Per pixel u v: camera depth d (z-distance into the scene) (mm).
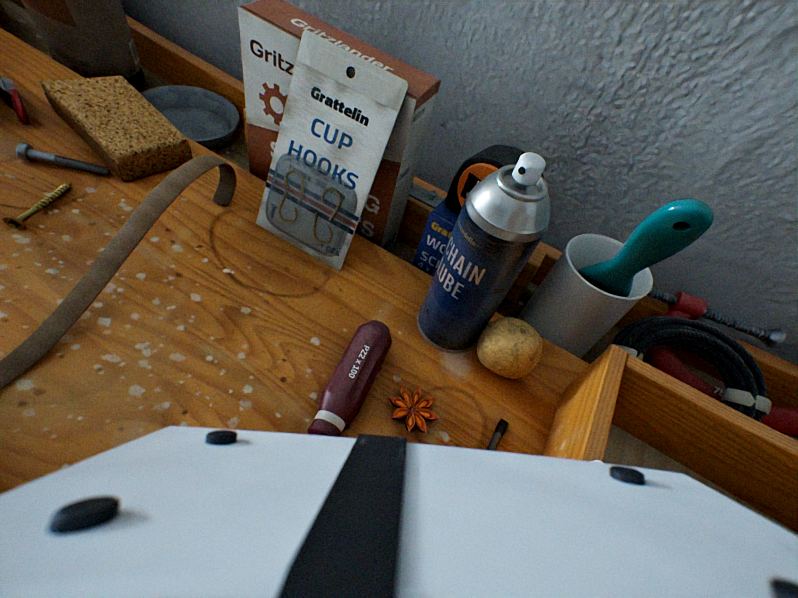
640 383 328
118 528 59
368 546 55
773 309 473
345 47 371
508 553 58
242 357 343
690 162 423
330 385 317
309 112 375
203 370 331
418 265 450
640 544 66
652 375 323
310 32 355
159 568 51
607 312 391
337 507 65
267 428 315
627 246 331
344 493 70
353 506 66
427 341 386
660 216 294
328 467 86
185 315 356
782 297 463
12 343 320
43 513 64
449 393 361
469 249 303
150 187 431
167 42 590
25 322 330
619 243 421
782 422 444
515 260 300
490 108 476
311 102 372
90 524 59
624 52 398
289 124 385
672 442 349
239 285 383
